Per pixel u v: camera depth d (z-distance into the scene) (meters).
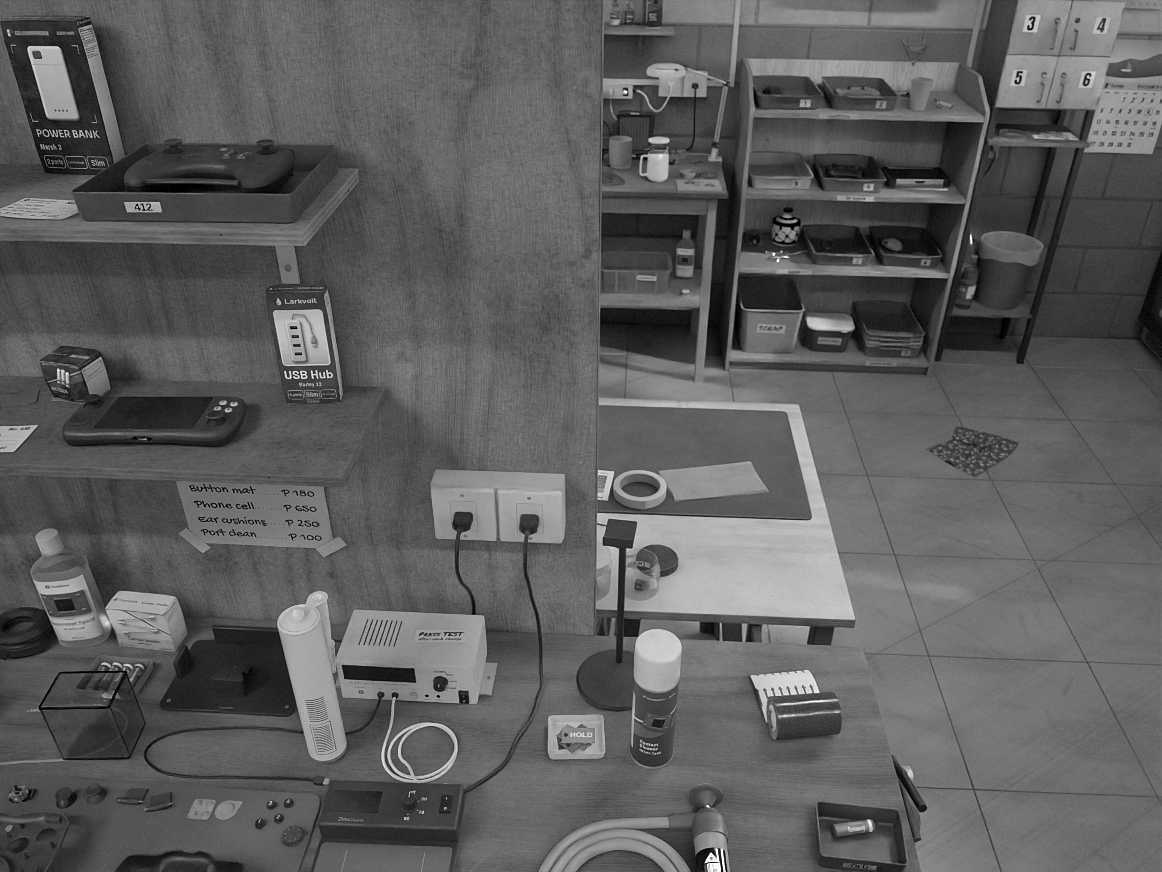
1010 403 3.450
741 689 1.312
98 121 0.979
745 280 3.808
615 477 1.742
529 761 1.209
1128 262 3.717
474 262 1.090
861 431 3.285
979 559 2.701
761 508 1.662
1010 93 3.155
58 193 0.964
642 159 3.213
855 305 3.782
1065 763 2.100
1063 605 2.537
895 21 3.293
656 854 1.072
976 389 3.537
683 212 3.222
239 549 1.355
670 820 1.105
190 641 1.388
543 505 1.221
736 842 1.110
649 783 1.181
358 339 1.155
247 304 1.138
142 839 1.107
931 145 3.504
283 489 1.285
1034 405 3.438
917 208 3.638
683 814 1.111
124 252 1.110
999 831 1.956
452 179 1.038
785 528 1.618
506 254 1.083
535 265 1.088
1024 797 2.026
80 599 1.330
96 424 1.065
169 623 1.345
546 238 1.069
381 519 1.308
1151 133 3.438
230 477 1.030
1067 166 3.528
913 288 3.818
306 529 1.321
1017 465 3.107
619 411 1.942
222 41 0.972
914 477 3.052
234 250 1.100
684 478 1.736
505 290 1.107
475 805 1.153
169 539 1.353
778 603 1.460
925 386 3.557
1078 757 2.114
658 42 3.381
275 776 1.183
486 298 1.114
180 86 1.000
